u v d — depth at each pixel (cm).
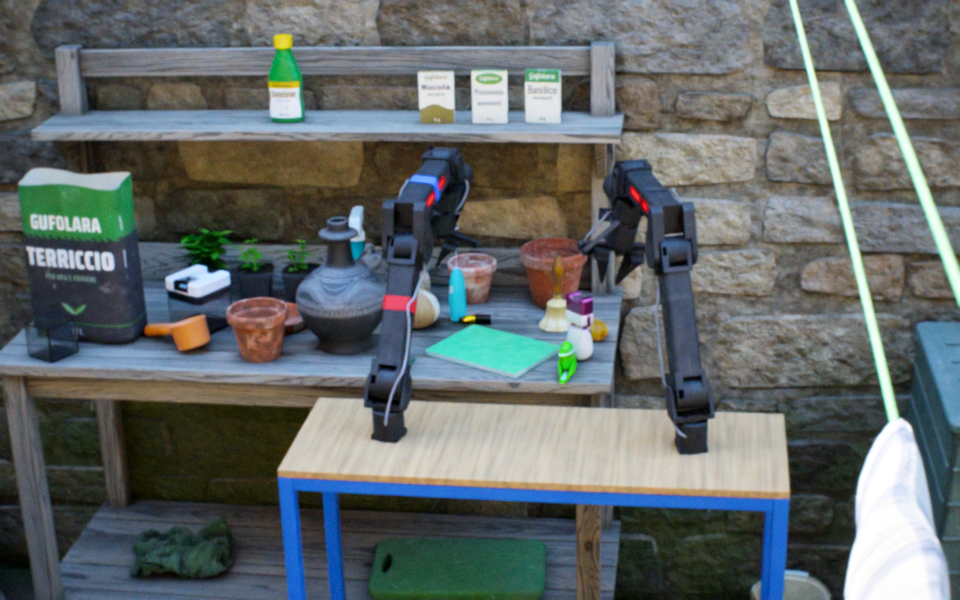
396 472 287.3
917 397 345.7
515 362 320.0
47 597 349.8
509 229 363.9
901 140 63.0
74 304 335.6
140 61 356.7
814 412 369.9
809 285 359.0
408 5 348.9
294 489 290.5
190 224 373.9
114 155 370.8
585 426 303.5
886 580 54.7
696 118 350.1
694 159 352.5
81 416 397.5
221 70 354.9
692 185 355.6
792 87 344.4
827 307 361.2
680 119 350.7
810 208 353.2
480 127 339.0
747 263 359.4
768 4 339.3
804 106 345.1
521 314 348.0
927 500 59.8
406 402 298.4
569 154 356.2
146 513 392.9
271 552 373.3
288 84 344.0
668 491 279.1
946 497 304.3
